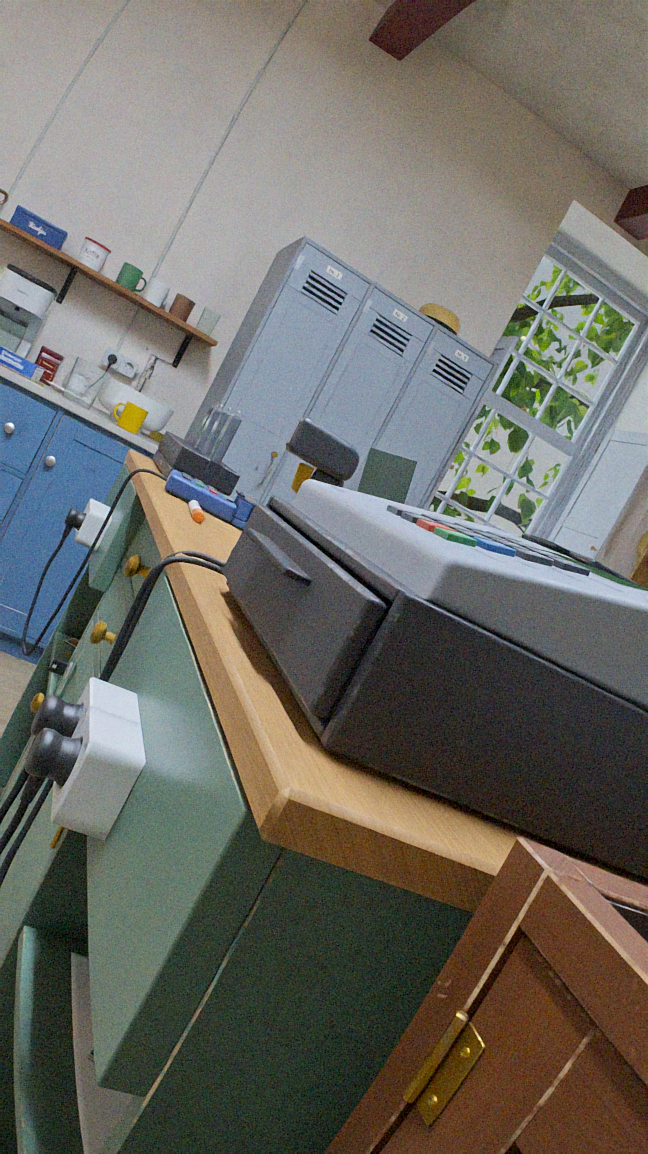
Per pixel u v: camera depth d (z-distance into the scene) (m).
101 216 3.180
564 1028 0.314
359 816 0.395
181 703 0.589
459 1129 0.333
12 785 1.394
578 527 4.229
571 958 0.324
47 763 0.599
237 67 3.184
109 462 2.879
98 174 3.140
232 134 3.242
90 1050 0.755
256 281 3.398
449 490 4.302
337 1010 0.451
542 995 0.332
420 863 0.407
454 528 0.609
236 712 0.478
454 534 0.541
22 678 2.826
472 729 0.469
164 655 0.700
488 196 3.588
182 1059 0.431
